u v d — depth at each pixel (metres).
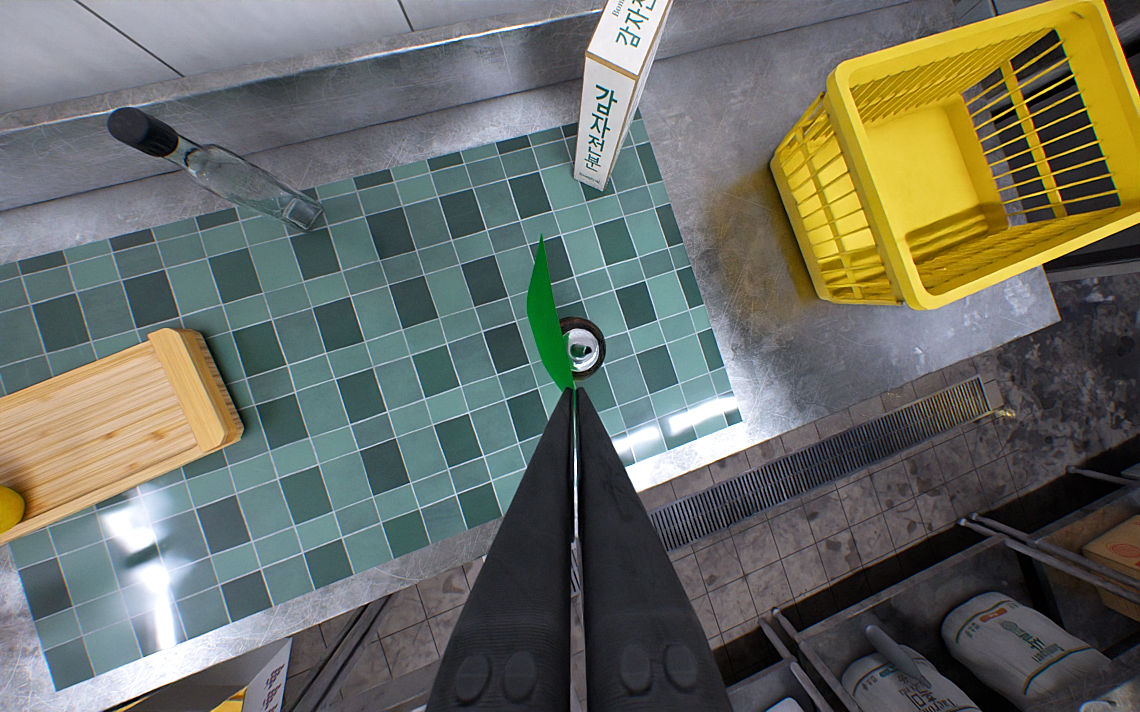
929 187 0.442
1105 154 0.352
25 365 0.318
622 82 0.231
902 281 0.295
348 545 0.344
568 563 0.056
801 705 1.085
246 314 0.342
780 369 0.410
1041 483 1.444
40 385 0.303
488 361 0.369
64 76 0.262
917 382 1.395
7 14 0.221
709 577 1.252
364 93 0.324
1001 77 1.075
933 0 0.463
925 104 0.429
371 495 0.349
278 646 1.041
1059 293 1.502
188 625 0.324
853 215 0.427
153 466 0.311
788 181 0.397
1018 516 1.423
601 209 0.392
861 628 1.154
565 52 0.354
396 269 0.362
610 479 0.072
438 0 0.296
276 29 0.277
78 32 0.240
